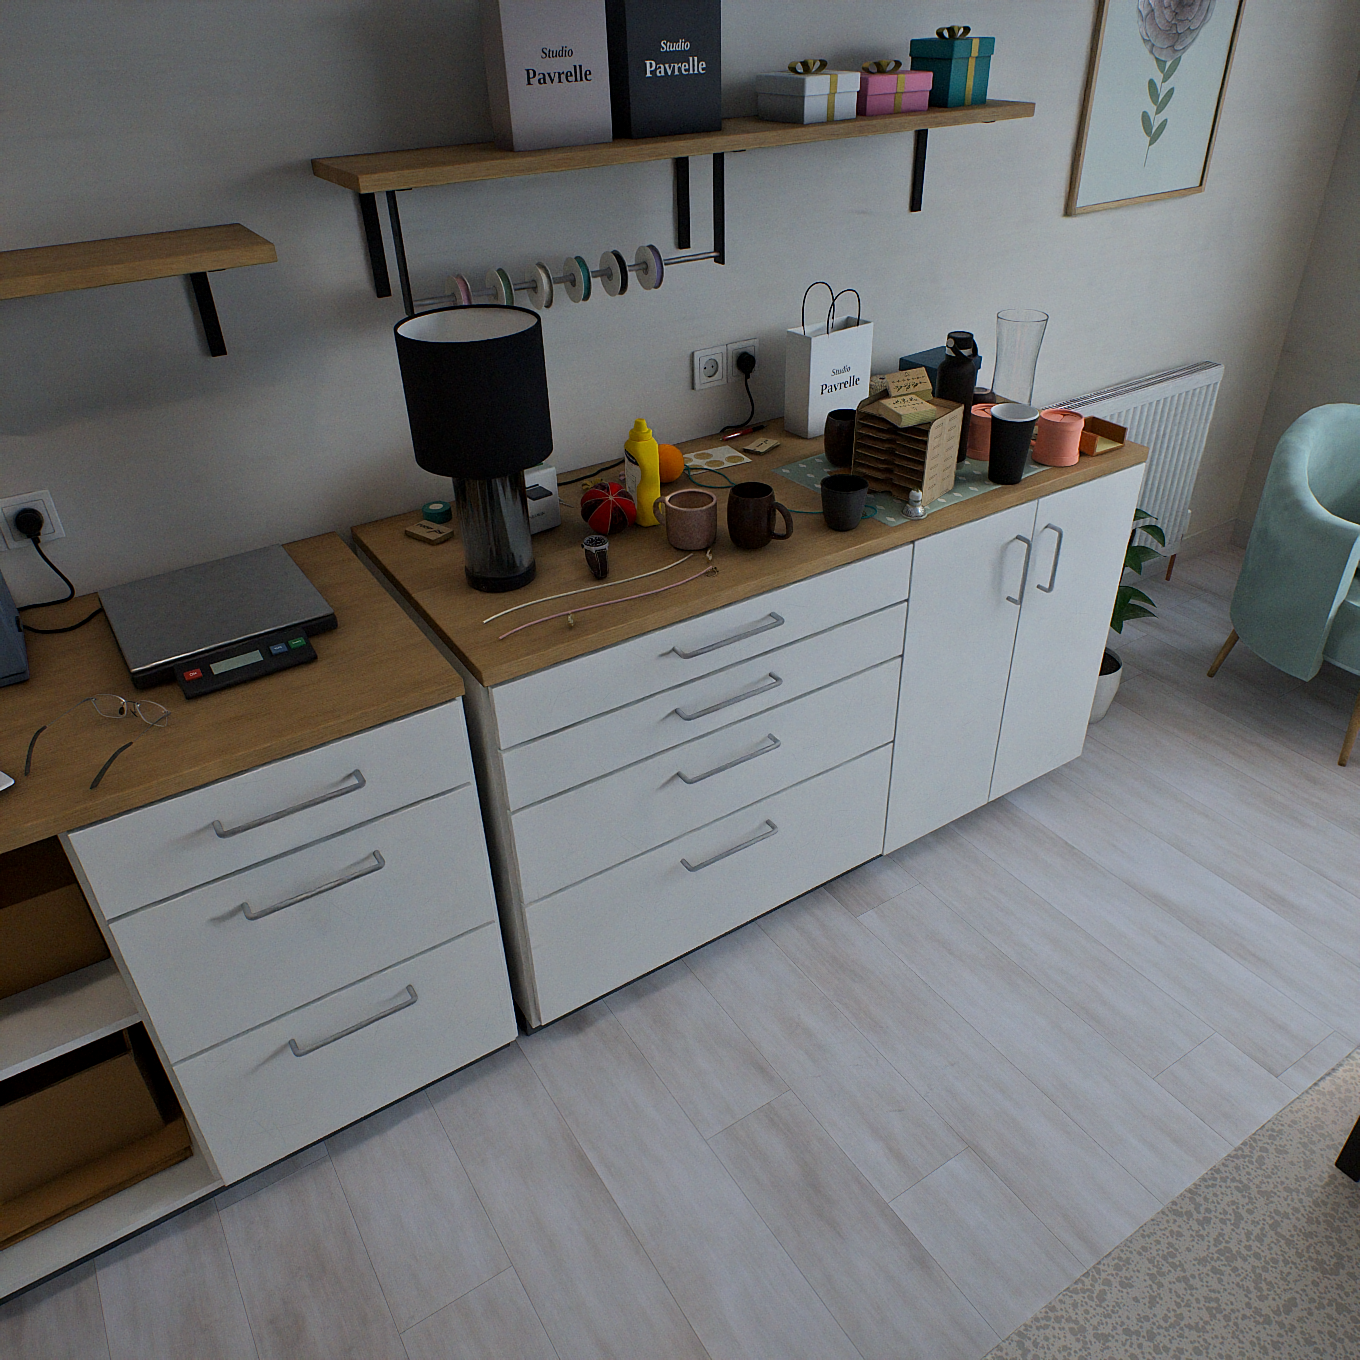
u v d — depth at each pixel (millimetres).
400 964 1744
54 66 1475
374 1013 1760
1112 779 2734
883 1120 1934
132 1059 1720
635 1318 1658
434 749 1586
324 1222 1800
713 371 2300
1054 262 2720
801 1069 2029
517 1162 1883
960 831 2582
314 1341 1641
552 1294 1691
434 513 1992
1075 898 2386
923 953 2262
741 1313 1660
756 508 1820
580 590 1765
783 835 2152
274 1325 1663
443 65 1741
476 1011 1892
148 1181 1765
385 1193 1841
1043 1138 1896
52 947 1587
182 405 1758
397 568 1857
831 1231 1765
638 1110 1964
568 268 1894
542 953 1918
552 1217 1797
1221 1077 1991
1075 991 2168
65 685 1566
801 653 1934
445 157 1667
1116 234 2799
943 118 2039
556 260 1996
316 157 1701
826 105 1938
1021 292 2704
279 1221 1803
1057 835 2561
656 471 1911
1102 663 2904
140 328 1675
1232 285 3174
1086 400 2939
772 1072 2025
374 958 1706
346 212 1761
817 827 2204
